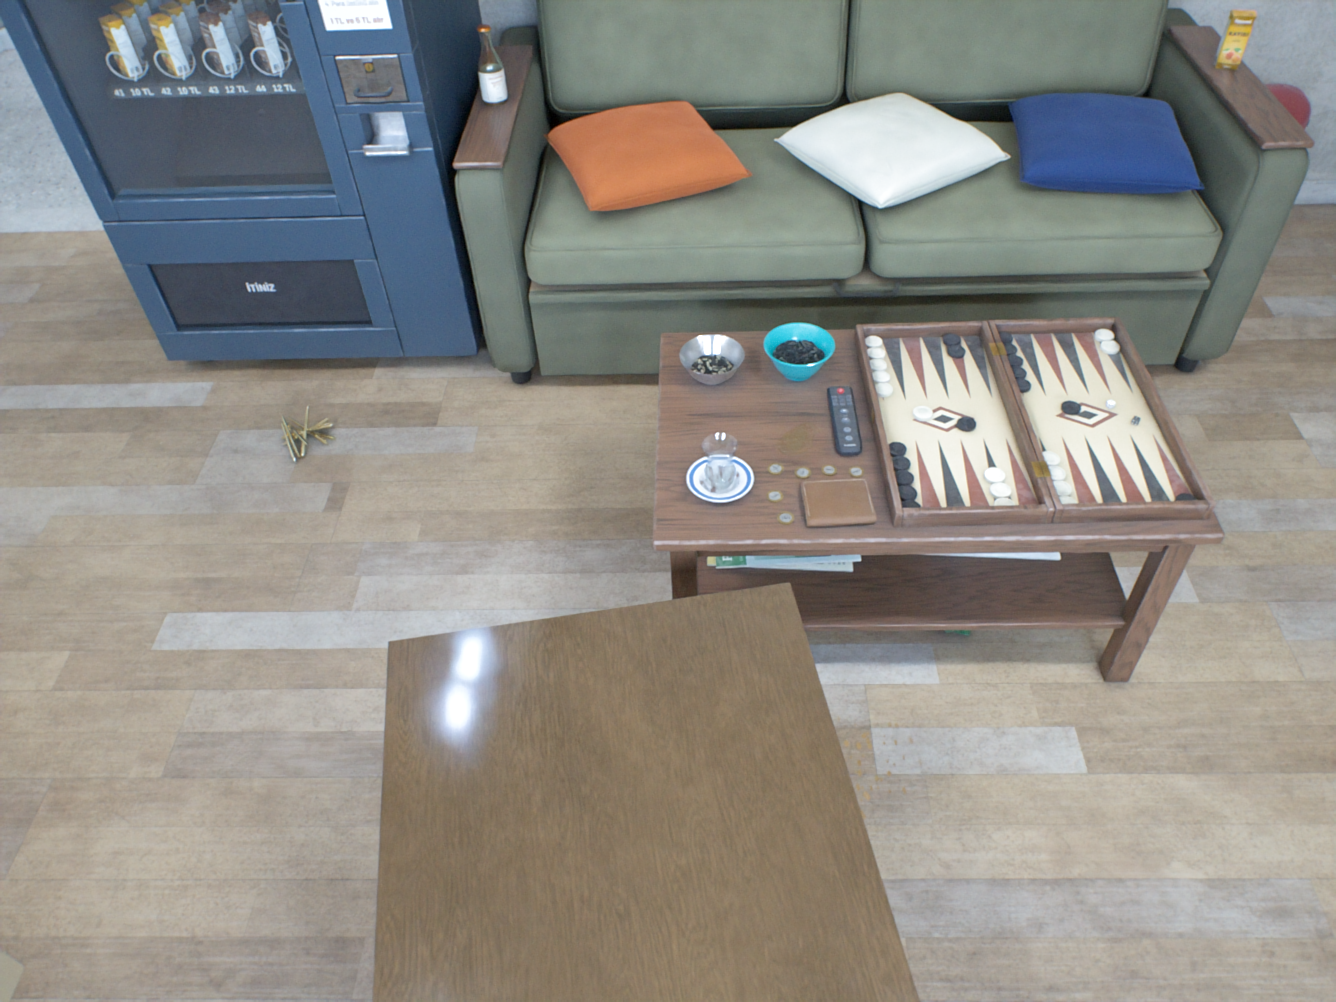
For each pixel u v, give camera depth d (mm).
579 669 1443
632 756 1344
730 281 2338
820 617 1854
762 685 1414
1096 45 2490
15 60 4162
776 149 2483
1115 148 2217
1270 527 2174
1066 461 1709
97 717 1943
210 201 2285
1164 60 2512
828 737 1353
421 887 1230
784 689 1408
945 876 1672
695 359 1921
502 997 1139
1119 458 1710
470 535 2238
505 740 1367
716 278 2274
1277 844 1690
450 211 2328
